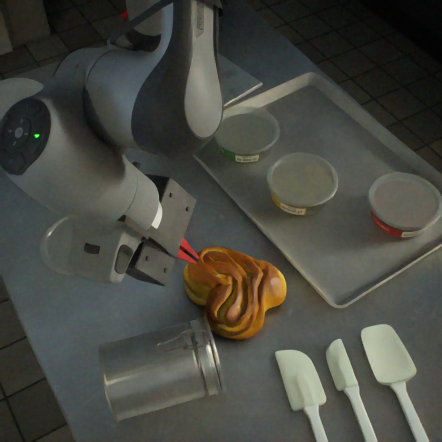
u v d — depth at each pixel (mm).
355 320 948
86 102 614
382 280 963
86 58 628
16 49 2796
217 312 922
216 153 1161
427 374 895
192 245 1033
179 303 964
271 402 867
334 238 1041
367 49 2817
